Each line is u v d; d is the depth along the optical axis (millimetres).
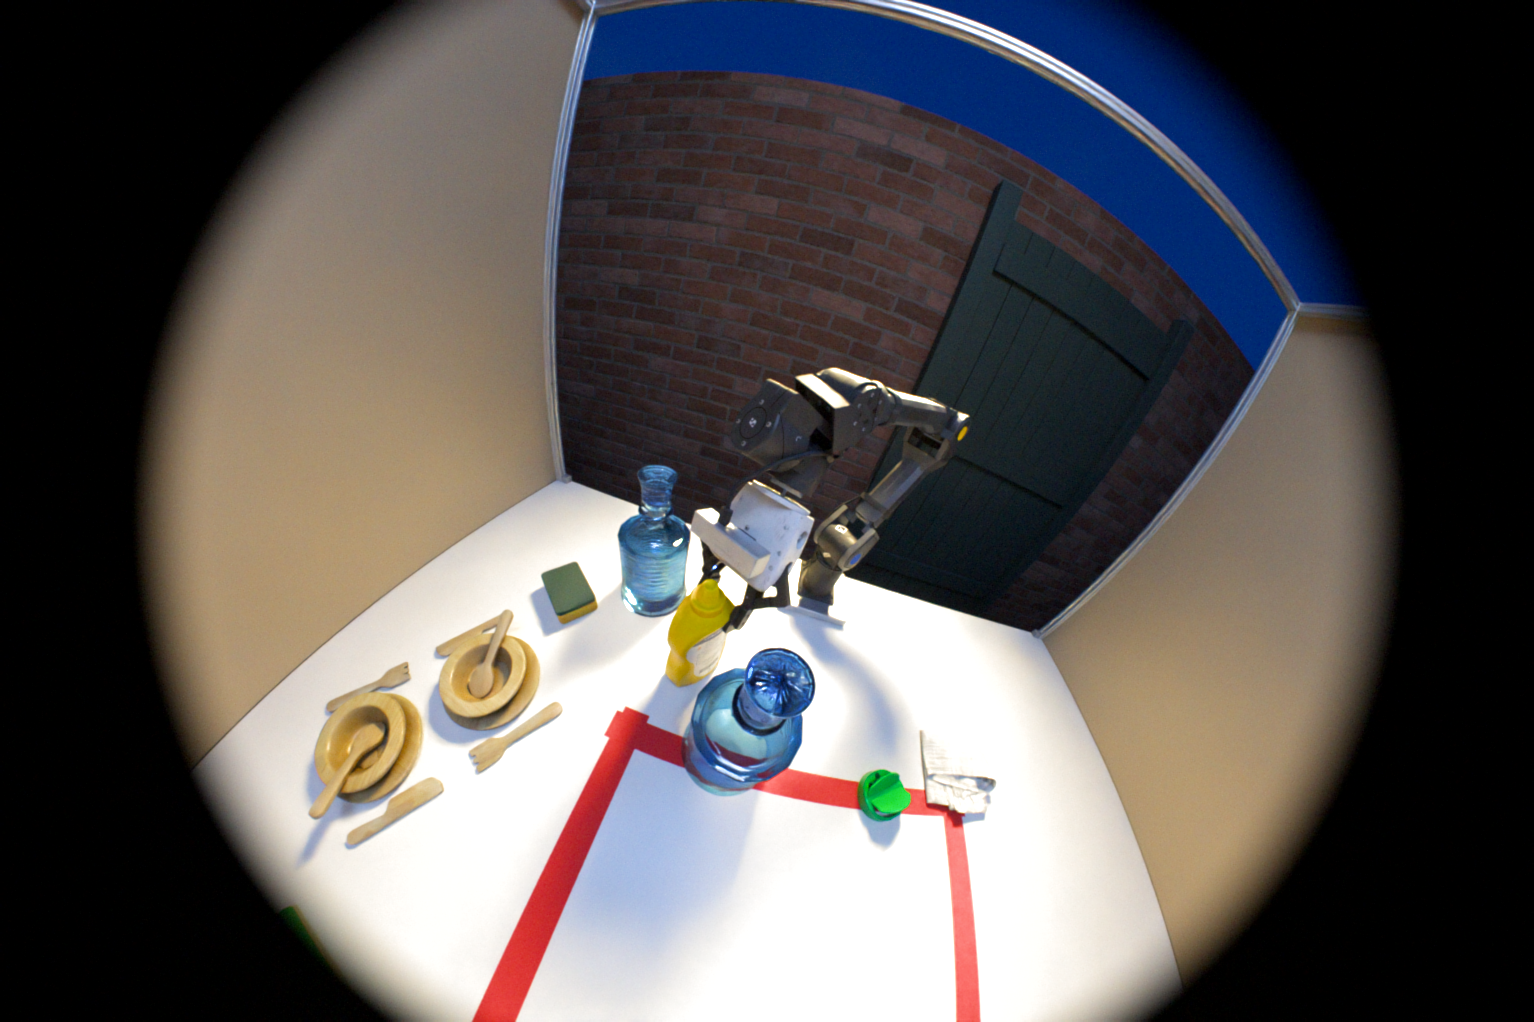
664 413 1376
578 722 281
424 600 309
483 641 282
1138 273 602
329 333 140
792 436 247
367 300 165
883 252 856
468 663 263
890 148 641
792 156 712
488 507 468
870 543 474
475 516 441
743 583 554
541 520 528
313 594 175
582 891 149
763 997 104
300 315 104
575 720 282
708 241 927
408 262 188
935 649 526
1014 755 350
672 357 1215
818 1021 87
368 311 171
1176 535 350
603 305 1116
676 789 256
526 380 462
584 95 580
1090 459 1031
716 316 1092
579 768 242
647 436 1459
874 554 1541
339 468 195
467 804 166
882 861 223
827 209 807
